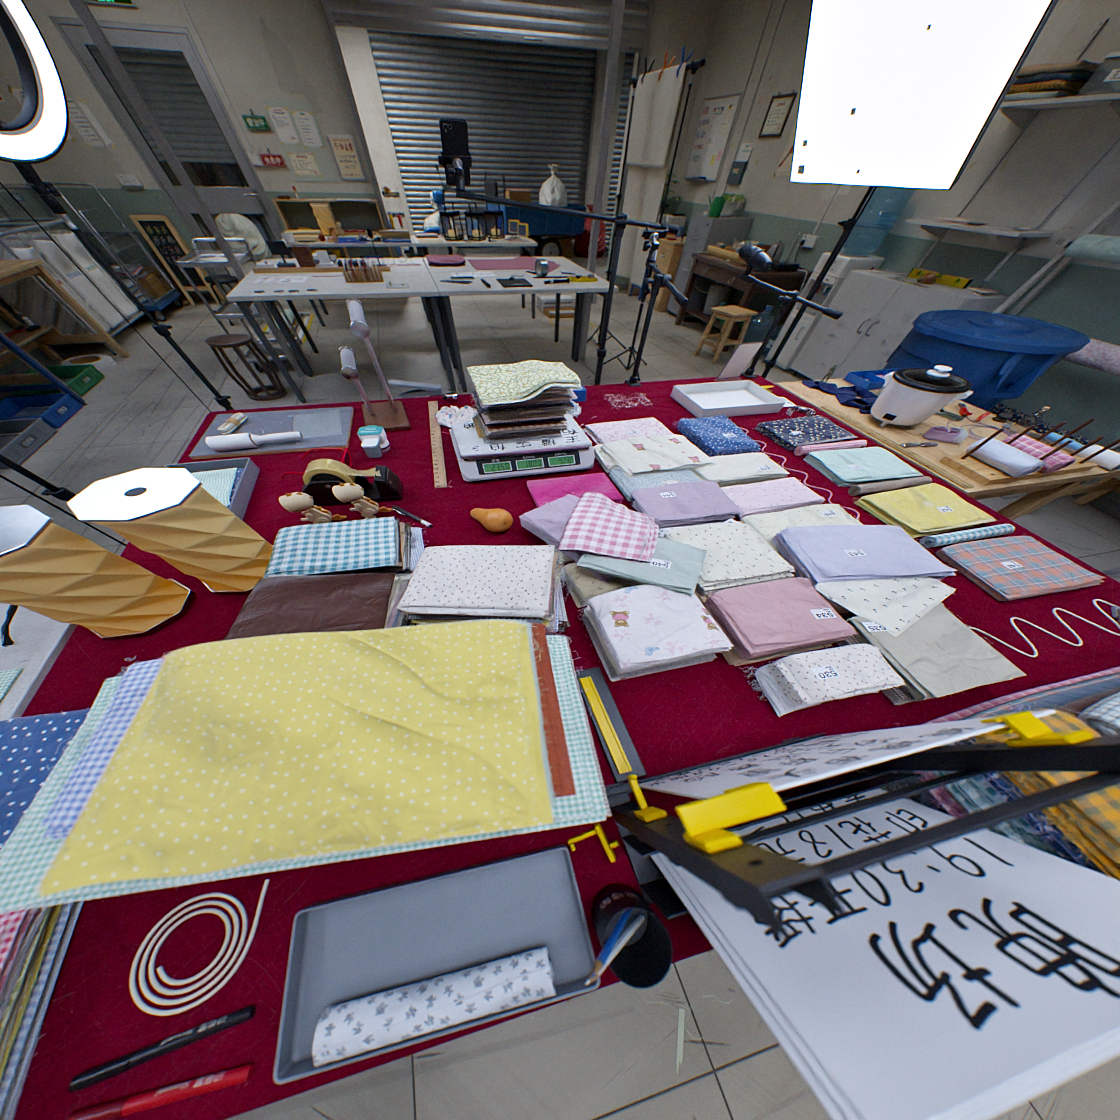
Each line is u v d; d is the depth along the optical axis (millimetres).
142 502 520
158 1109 329
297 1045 352
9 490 2006
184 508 539
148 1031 357
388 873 440
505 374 848
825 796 425
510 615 504
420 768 275
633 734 554
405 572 706
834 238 3047
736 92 3508
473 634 352
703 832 235
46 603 531
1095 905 271
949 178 1099
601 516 732
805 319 3112
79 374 2782
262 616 536
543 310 4519
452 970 387
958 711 579
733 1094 760
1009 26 803
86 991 373
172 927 403
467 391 2989
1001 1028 210
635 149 2442
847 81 996
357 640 346
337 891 428
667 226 1187
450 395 1256
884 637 604
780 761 387
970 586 769
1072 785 234
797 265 3192
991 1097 186
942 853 346
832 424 1187
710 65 3686
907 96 975
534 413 885
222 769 271
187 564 626
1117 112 1696
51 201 916
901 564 692
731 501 889
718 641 574
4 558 458
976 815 224
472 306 4668
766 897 155
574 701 427
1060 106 1863
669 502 866
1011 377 1729
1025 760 282
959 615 718
